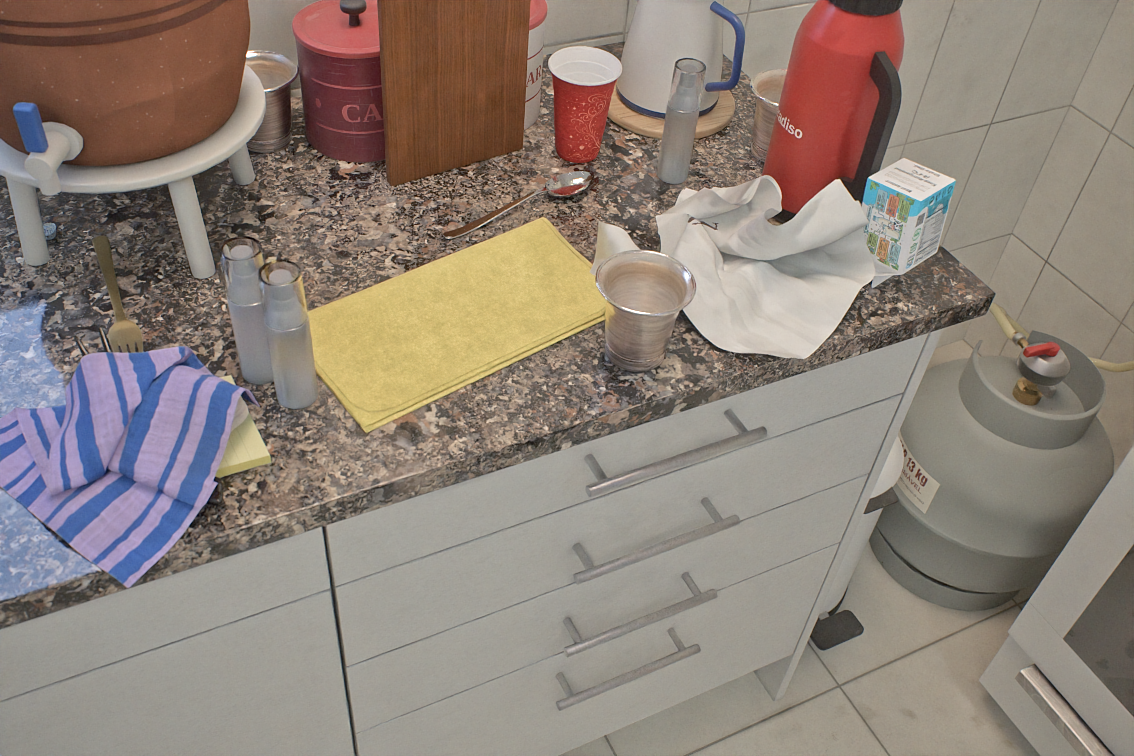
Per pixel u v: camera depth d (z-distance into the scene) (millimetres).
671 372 969
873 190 1022
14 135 886
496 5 1068
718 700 1733
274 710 1079
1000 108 1912
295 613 984
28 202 963
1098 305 2065
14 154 914
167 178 910
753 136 1227
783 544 1354
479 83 1118
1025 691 1640
